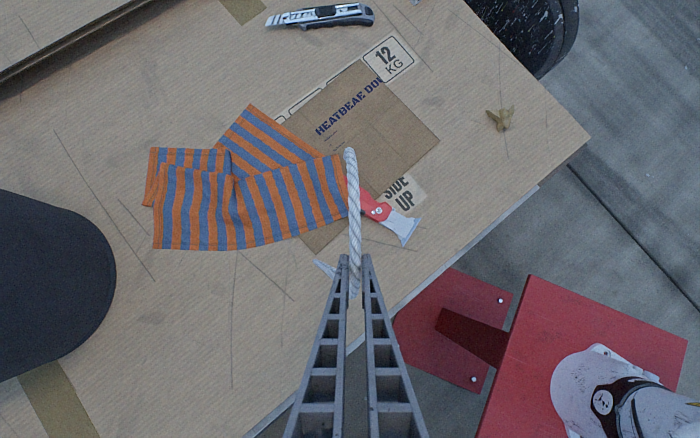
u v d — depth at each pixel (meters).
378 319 0.142
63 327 0.429
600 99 1.615
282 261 0.541
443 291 1.432
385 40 0.608
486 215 0.565
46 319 0.394
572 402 0.581
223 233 0.542
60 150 0.550
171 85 0.576
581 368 0.598
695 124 1.620
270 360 0.518
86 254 0.465
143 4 0.552
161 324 0.519
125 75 0.574
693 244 1.531
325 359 0.135
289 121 0.572
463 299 1.431
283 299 0.533
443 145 0.584
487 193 0.573
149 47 0.584
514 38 1.223
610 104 1.614
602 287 1.481
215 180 0.537
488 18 1.261
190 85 0.577
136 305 0.521
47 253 0.396
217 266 0.535
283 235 0.545
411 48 0.608
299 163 0.553
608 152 1.577
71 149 0.551
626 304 1.475
